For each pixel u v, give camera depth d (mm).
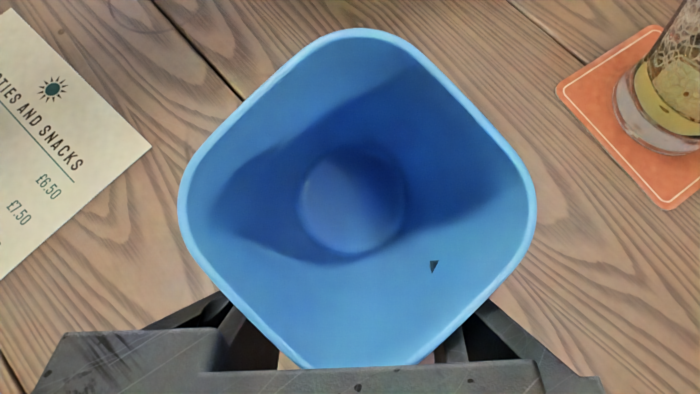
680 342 220
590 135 259
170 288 226
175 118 258
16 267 228
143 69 269
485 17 286
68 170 246
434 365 74
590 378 95
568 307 226
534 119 262
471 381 72
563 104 265
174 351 80
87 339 84
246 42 277
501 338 105
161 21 281
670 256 235
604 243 237
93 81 266
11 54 271
